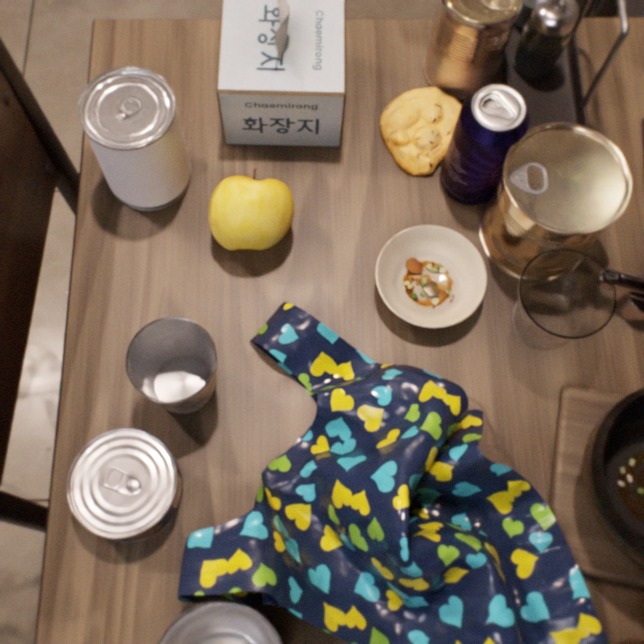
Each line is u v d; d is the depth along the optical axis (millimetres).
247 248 701
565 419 678
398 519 571
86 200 754
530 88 808
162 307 718
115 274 728
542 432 687
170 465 631
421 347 711
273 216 682
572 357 712
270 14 730
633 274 742
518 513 644
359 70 815
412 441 602
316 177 770
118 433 638
